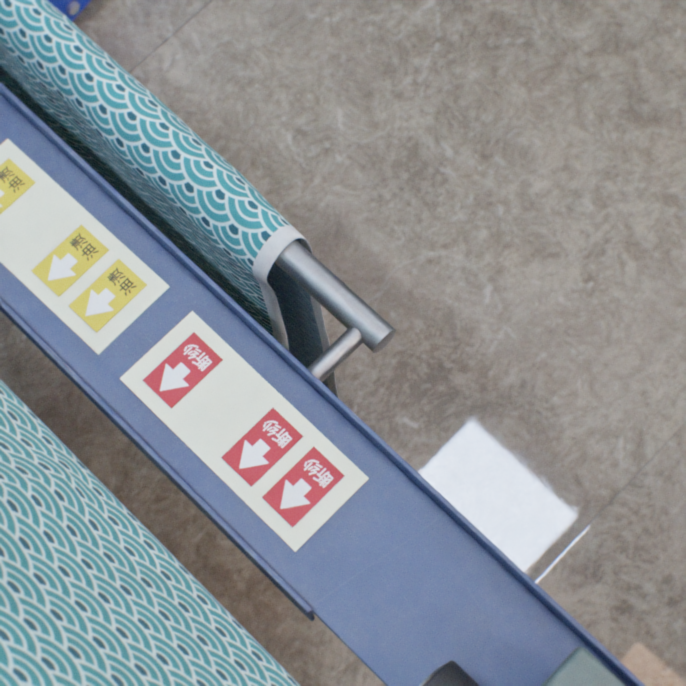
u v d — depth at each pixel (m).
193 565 1.552
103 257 0.802
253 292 0.881
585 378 1.601
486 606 0.728
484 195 1.682
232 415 0.768
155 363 0.780
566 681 0.641
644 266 1.642
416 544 0.741
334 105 1.731
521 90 1.726
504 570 0.734
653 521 1.544
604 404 1.590
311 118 1.727
